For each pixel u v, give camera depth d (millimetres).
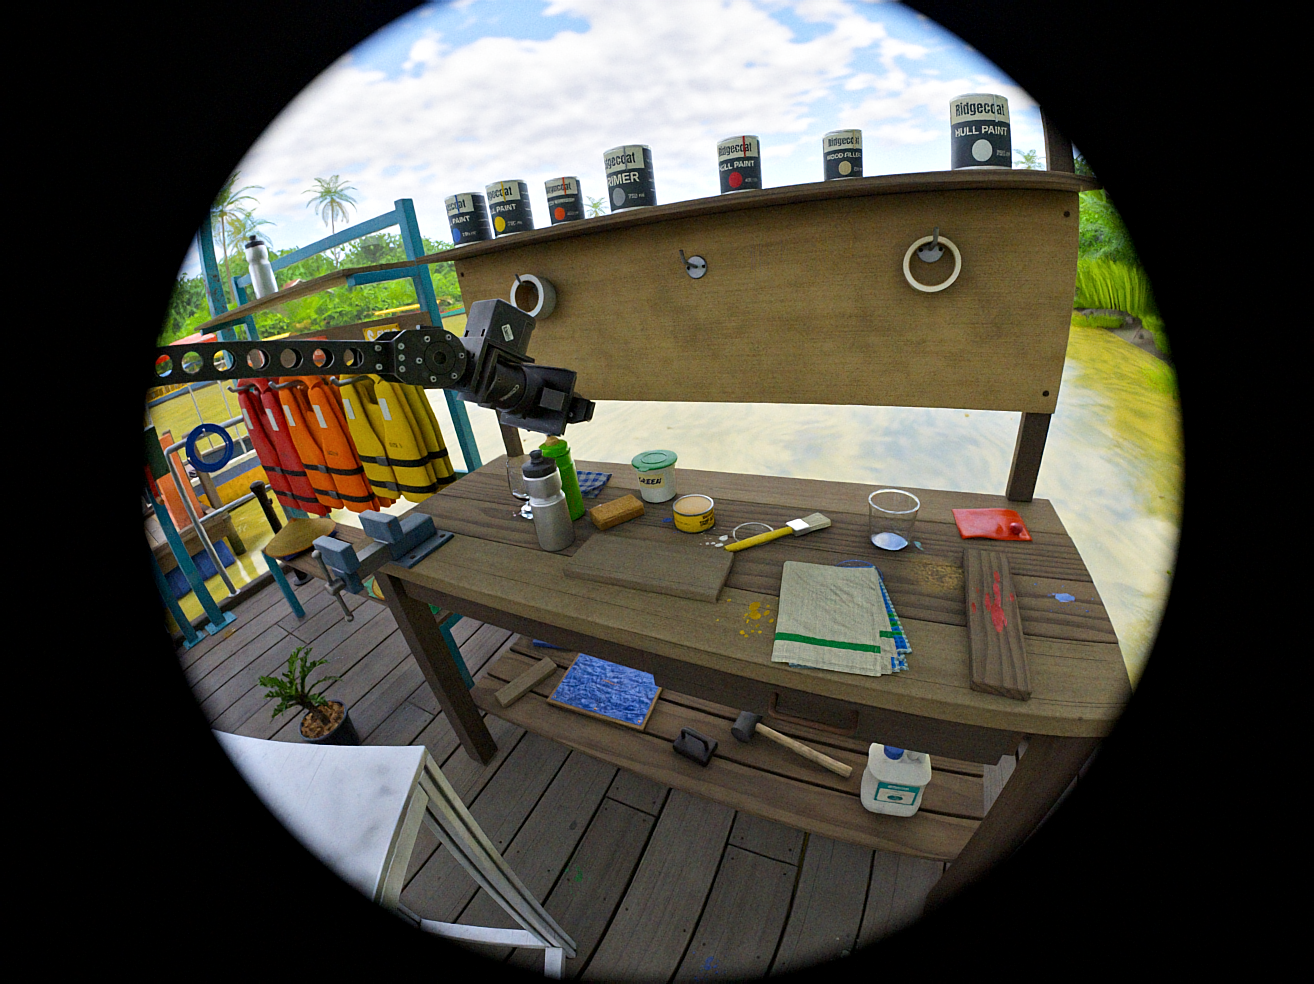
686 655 672
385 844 409
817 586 722
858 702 576
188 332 27098
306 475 1777
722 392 1040
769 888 982
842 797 976
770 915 922
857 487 1024
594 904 985
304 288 1159
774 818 958
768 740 1141
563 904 987
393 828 428
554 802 1246
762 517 955
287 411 1611
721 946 868
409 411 1348
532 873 1062
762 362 973
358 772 491
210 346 309
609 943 894
